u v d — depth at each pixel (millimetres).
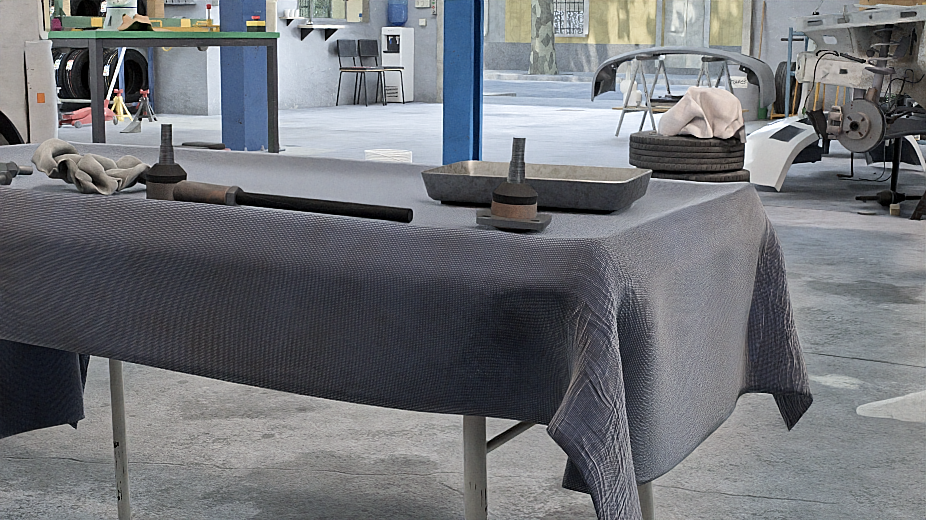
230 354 1203
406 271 1089
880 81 6473
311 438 2783
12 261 1328
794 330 1440
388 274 1097
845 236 5705
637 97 11375
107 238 1258
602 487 996
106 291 1272
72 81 13810
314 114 14063
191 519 2308
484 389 1085
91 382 3208
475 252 1066
